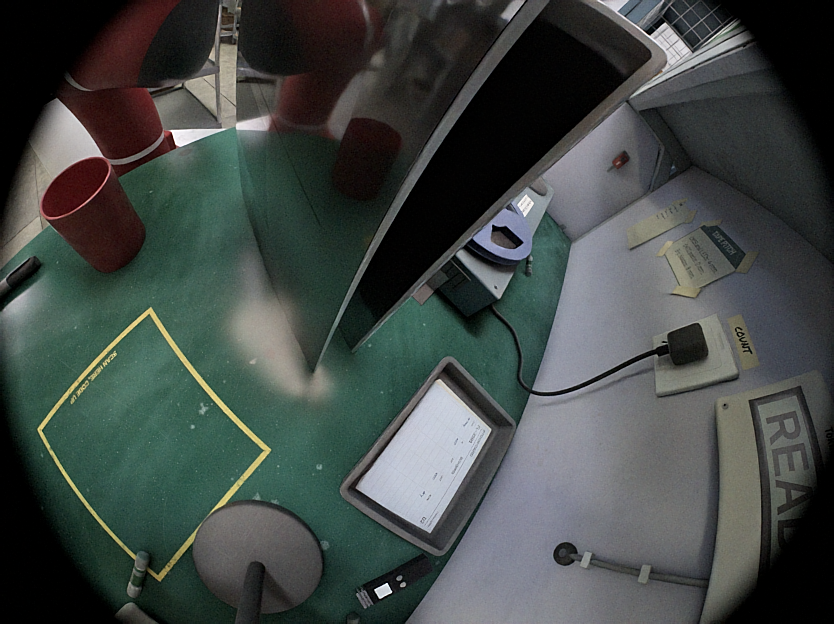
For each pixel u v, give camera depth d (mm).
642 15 206
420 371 291
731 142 137
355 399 243
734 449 76
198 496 135
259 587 96
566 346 379
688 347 157
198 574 96
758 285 125
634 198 498
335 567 163
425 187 95
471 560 195
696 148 260
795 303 79
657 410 172
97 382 114
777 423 55
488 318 378
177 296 184
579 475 195
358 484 203
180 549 103
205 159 239
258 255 244
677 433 139
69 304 108
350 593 155
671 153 356
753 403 78
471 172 76
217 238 224
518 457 282
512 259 300
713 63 53
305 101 52
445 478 245
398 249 125
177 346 172
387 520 184
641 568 81
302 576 137
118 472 100
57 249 103
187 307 188
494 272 306
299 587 130
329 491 195
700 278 207
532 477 239
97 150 400
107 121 139
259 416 193
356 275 66
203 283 203
